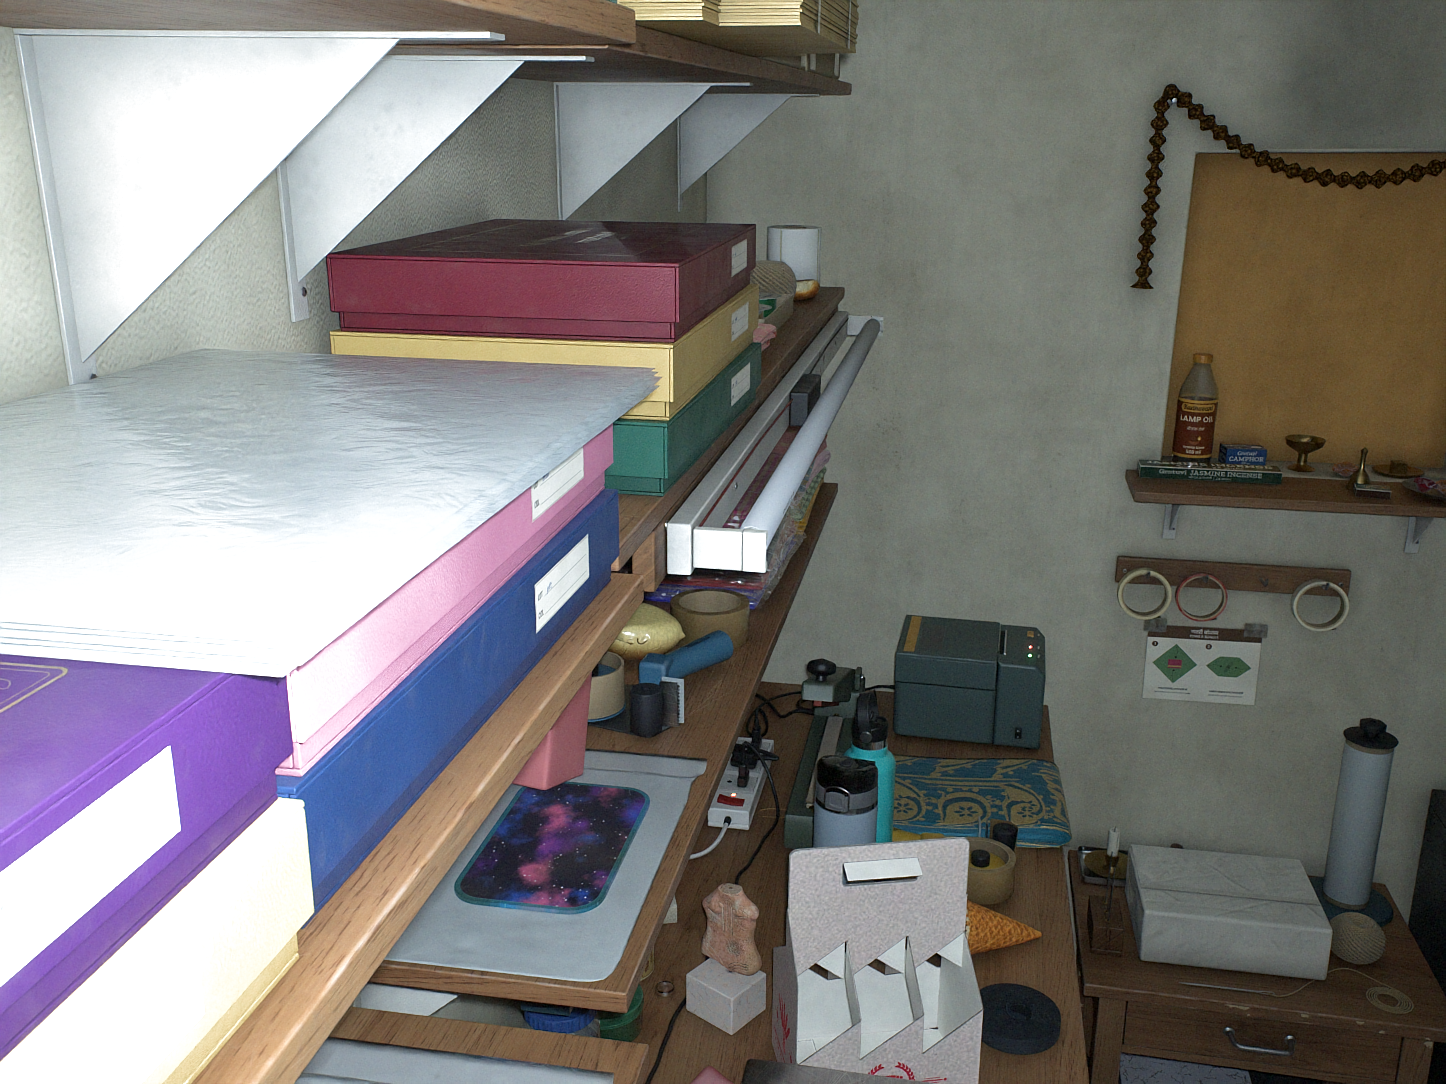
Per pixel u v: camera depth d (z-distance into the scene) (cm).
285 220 96.0
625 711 146.0
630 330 98.0
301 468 56.3
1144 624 250.6
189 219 71.6
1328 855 245.9
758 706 240.7
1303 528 240.0
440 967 102.5
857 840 166.3
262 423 64.5
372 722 50.0
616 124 154.6
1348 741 238.2
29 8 55.8
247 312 92.3
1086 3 221.6
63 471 55.4
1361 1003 220.8
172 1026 37.5
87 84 70.4
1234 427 248.6
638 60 95.2
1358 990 224.1
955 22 226.1
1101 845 265.4
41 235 72.0
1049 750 227.1
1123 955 232.2
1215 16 218.7
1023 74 226.5
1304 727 250.7
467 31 65.0
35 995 32.8
